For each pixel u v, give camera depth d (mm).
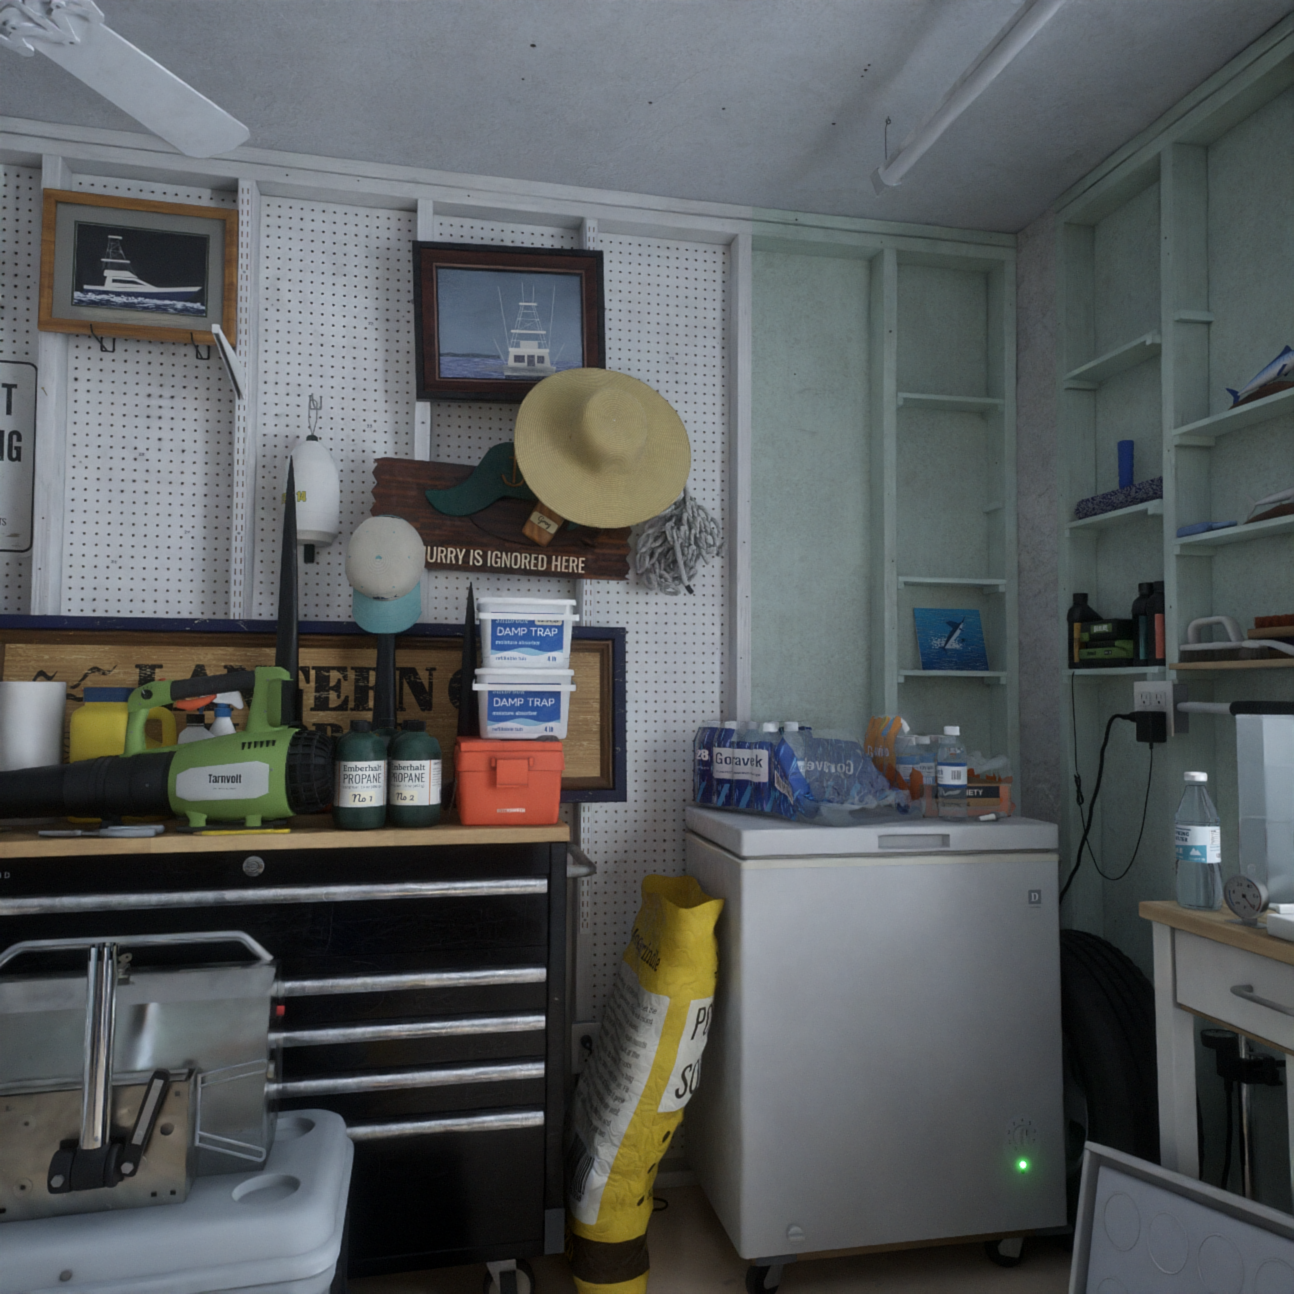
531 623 2210
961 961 2171
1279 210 2103
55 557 2358
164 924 1882
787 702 2774
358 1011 1945
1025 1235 2184
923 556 2879
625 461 2287
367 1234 1930
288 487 2320
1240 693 2168
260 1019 1625
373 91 2234
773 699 2766
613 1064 2169
